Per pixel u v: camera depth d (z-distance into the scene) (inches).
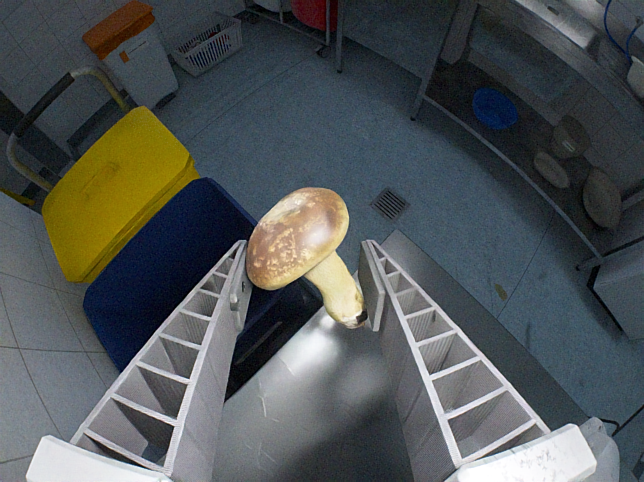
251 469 11.07
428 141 58.74
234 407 12.08
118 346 19.30
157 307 29.99
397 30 44.00
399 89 63.75
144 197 21.21
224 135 59.66
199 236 28.03
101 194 21.46
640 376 39.65
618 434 35.67
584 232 42.49
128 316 24.38
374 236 52.09
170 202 21.49
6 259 16.12
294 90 63.59
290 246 3.25
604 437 8.93
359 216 53.31
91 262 19.62
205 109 62.45
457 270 49.94
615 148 40.73
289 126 60.01
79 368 17.47
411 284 3.32
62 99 48.76
